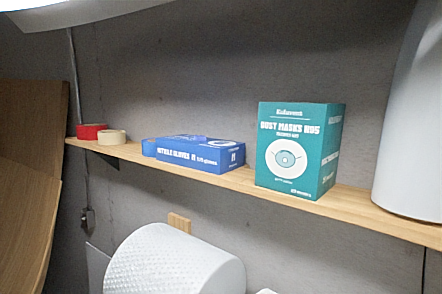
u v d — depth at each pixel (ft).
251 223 2.601
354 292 2.101
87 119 4.276
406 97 1.333
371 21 1.734
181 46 2.764
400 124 1.363
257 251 2.616
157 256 2.208
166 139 2.464
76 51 4.099
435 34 1.249
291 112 1.637
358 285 2.071
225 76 2.490
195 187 3.005
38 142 4.815
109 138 3.229
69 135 4.784
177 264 2.096
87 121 4.288
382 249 1.921
